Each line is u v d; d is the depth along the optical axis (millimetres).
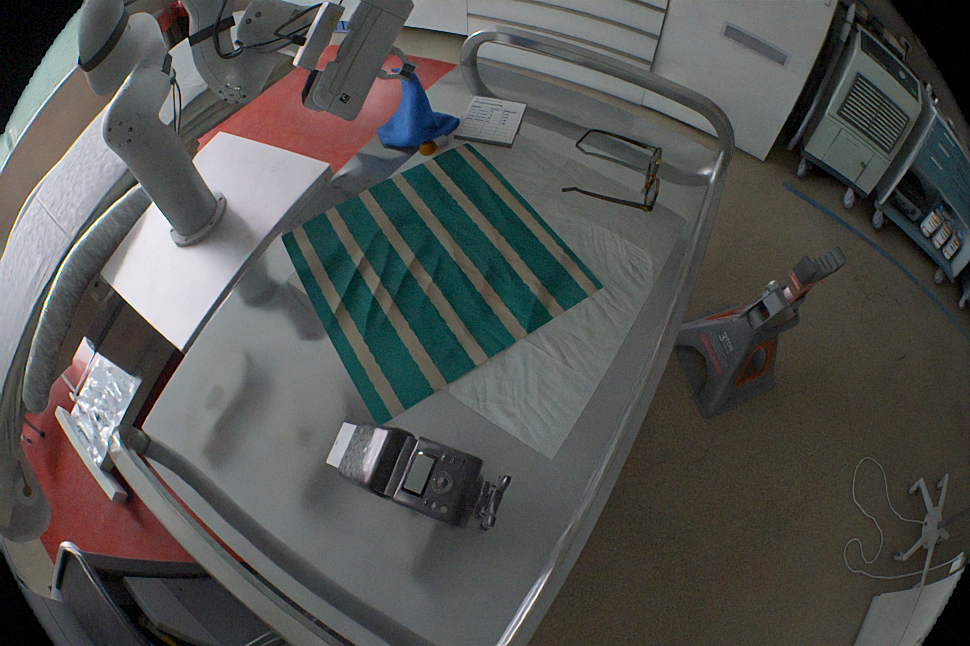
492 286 503
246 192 684
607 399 451
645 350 473
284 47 434
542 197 556
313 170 699
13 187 1085
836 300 1367
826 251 1465
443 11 1729
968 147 760
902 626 556
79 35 209
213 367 462
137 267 625
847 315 1340
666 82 550
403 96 610
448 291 499
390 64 1911
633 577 1013
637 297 500
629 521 1076
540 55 1775
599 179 577
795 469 1113
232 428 433
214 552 296
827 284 1396
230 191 687
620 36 1499
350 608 362
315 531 392
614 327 484
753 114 1486
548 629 962
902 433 1133
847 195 1551
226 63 417
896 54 783
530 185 566
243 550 379
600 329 483
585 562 1035
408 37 2041
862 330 1314
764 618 928
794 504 1068
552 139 611
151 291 602
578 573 1023
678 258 525
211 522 388
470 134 600
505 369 463
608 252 525
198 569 555
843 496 1062
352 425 422
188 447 421
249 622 523
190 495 399
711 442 1159
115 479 1038
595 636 949
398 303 494
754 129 1545
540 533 396
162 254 634
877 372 1240
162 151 483
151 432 426
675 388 1228
